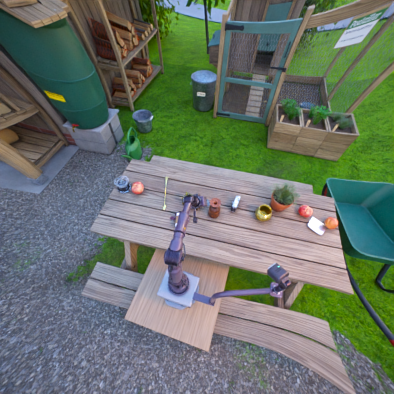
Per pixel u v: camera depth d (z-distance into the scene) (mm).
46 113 2537
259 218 1391
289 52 2441
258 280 1923
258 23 2320
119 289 1430
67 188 2483
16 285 1867
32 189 2455
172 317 1247
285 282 828
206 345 1168
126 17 3569
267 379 1537
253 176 2074
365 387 1604
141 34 3333
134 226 1389
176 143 3003
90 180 2563
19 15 1715
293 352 1258
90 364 1567
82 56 2037
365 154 2980
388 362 1683
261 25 2326
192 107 3556
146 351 1588
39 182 2462
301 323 1339
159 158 2186
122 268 1555
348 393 1222
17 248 2047
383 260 1540
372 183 1932
